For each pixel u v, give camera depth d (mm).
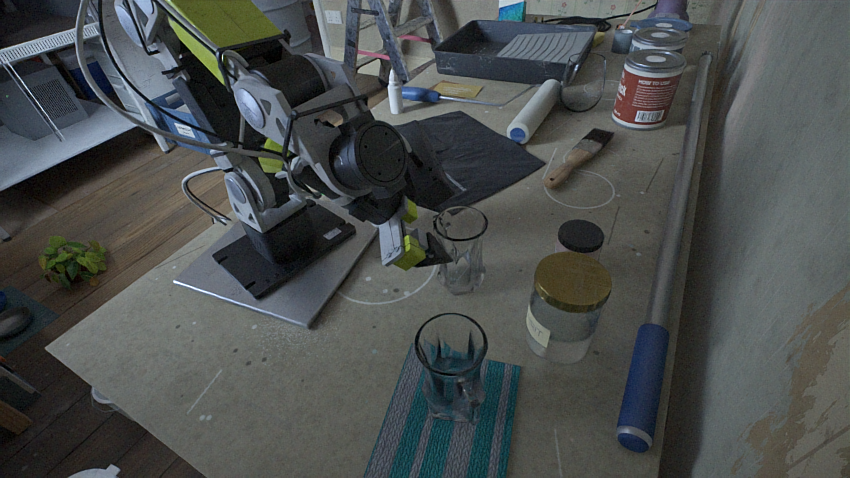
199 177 2356
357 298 555
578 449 394
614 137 813
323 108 348
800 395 252
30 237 2051
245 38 372
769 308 337
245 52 369
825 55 399
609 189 690
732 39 1157
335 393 456
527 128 786
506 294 541
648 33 887
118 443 1243
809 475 219
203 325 541
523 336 492
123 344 527
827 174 313
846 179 282
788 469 239
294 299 547
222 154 477
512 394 436
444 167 773
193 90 449
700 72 955
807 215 324
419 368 467
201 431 435
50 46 1935
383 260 423
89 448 1239
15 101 2230
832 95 351
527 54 1077
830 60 382
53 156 2186
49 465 1210
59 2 2188
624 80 799
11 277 1839
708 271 573
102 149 2704
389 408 435
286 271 575
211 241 668
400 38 3034
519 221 647
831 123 335
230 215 717
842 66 351
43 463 1216
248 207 523
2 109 2274
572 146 800
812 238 303
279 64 367
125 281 1765
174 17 348
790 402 260
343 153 346
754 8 943
